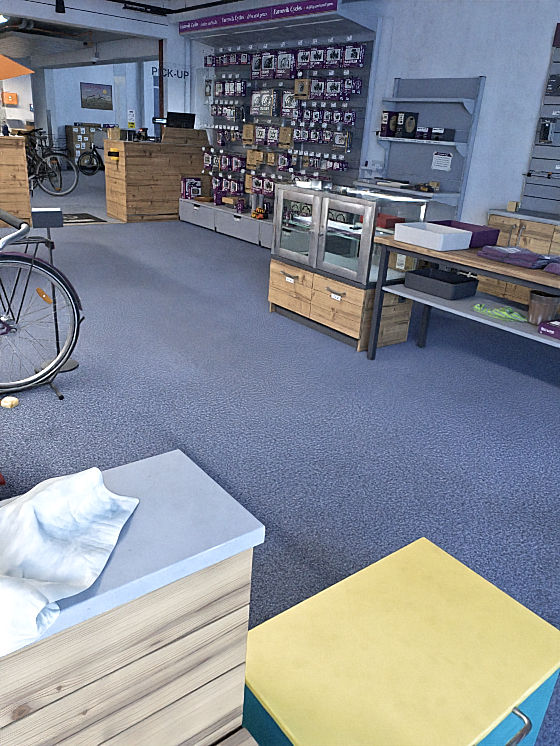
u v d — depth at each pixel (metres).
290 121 7.016
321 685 1.035
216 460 2.537
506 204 5.124
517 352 4.135
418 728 0.973
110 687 0.741
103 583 0.681
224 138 8.042
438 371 3.692
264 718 1.033
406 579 1.298
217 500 0.847
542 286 2.789
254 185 7.591
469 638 1.156
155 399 3.047
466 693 1.041
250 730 1.087
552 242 4.412
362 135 6.175
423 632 1.162
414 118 5.604
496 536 2.180
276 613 1.761
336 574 1.934
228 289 5.175
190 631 0.798
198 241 7.156
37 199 9.559
